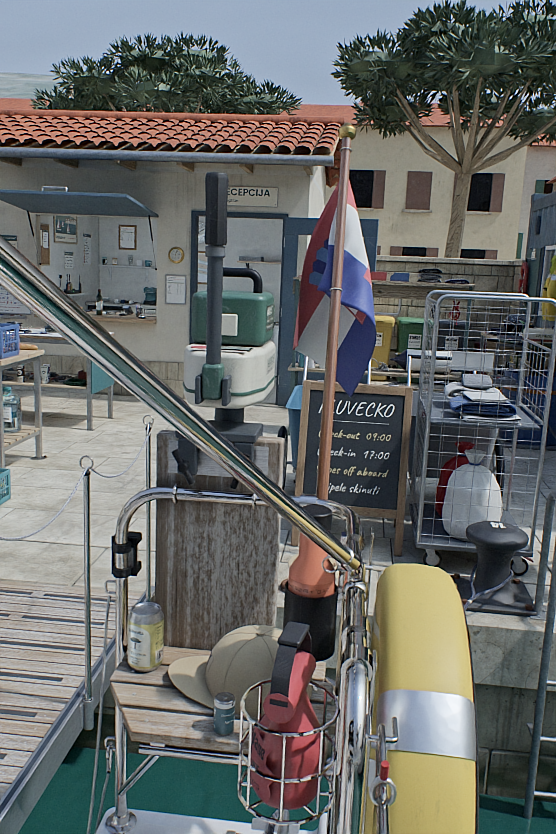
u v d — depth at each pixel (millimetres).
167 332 8549
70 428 6966
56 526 4442
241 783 964
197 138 7936
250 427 1415
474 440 4587
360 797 760
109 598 1472
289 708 875
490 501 3962
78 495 5033
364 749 761
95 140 7767
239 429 1394
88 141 7952
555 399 6916
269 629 1364
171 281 8425
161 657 1408
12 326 5303
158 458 1425
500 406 3885
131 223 11077
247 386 1351
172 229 8318
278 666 883
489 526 3644
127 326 8591
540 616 3513
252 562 1443
